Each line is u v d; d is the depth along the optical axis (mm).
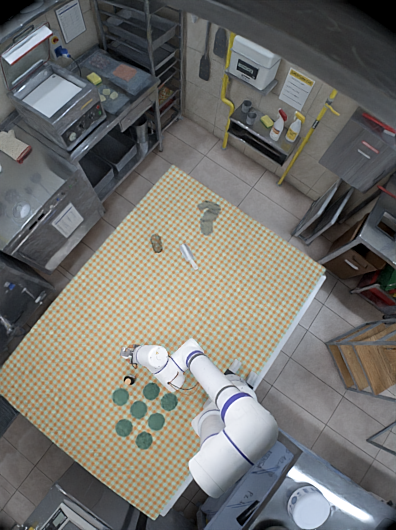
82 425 1550
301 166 2608
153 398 1596
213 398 973
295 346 2536
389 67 190
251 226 1880
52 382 1597
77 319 1690
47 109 1703
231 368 1624
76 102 1640
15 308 2067
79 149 1898
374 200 2359
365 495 1454
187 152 2958
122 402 1583
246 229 1874
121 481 1488
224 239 1850
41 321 1676
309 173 2615
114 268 1773
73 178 1888
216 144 2997
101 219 2740
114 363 1640
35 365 1614
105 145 2710
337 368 2474
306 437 2353
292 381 2463
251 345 1699
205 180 2888
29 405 1559
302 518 1341
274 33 228
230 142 2963
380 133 1680
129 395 1603
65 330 1671
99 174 2632
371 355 2074
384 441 2358
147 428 1565
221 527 1755
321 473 1484
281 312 1754
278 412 2396
